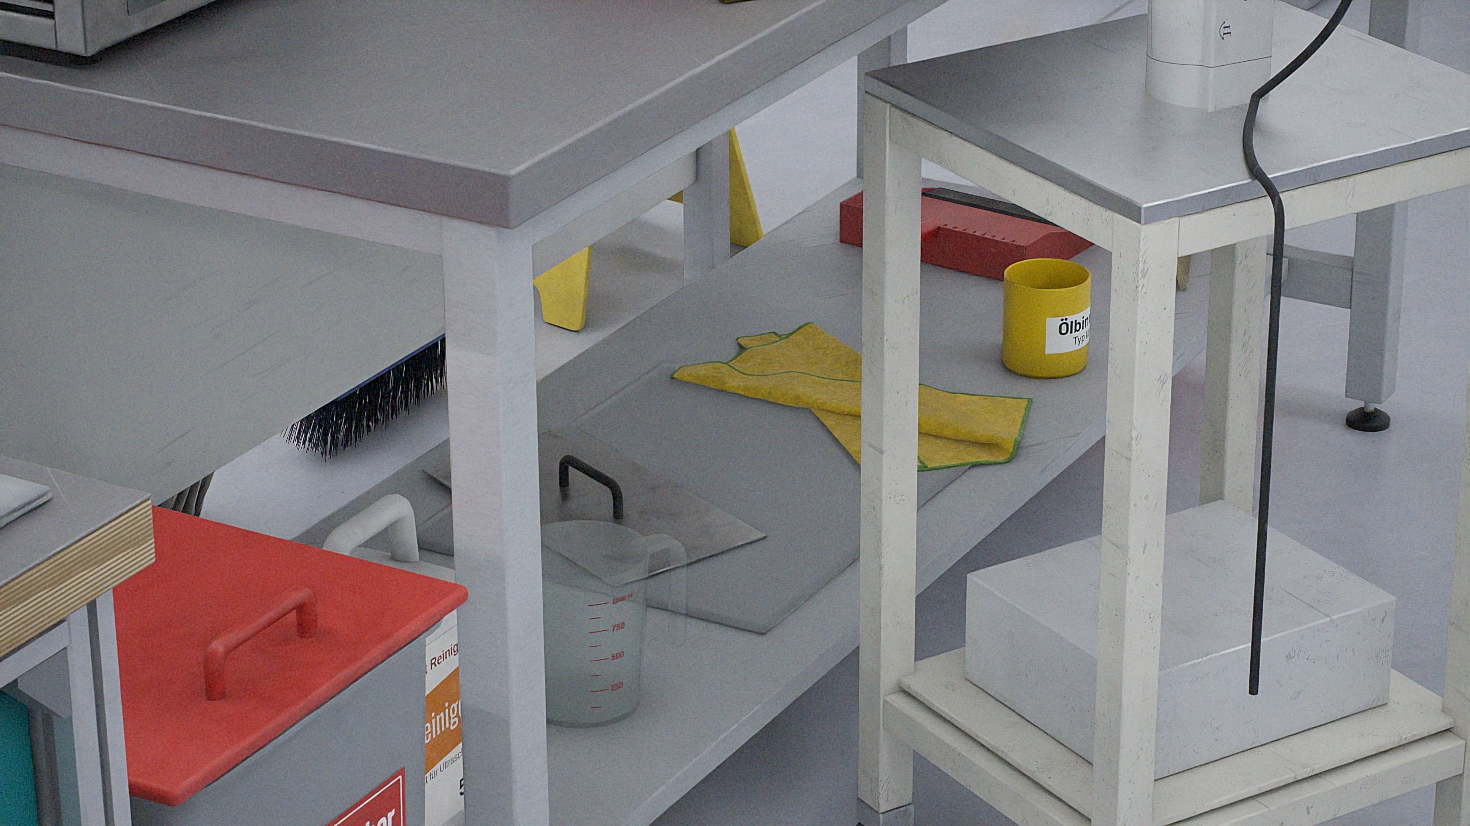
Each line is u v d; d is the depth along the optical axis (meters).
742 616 3.381
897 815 3.267
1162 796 3.024
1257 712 3.082
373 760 2.507
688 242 4.295
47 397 3.293
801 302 4.081
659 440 3.738
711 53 2.613
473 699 2.626
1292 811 3.048
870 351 3.102
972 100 2.950
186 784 2.293
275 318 3.577
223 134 2.503
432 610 2.508
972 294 4.100
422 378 4.299
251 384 3.563
